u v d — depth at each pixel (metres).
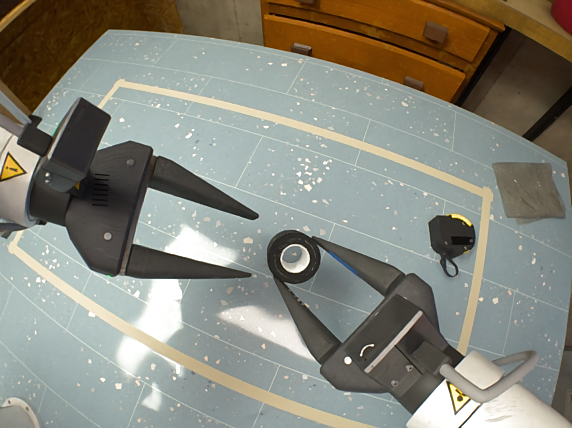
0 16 0.456
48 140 0.123
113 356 0.400
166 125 0.553
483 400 0.091
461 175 0.508
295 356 0.406
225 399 0.383
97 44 0.682
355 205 0.487
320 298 0.435
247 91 0.580
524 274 0.438
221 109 0.564
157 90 0.591
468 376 0.145
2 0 0.435
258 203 0.490
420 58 0.711
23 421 0.320
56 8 0.816
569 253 0.449
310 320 0.252
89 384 0.381
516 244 0.459
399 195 0.494
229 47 0.637
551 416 0.108
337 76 0.595
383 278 0.237
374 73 0.831
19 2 0.485
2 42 0.676
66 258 0.457
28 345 0.397
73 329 0.413
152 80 0.604
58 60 0.966
